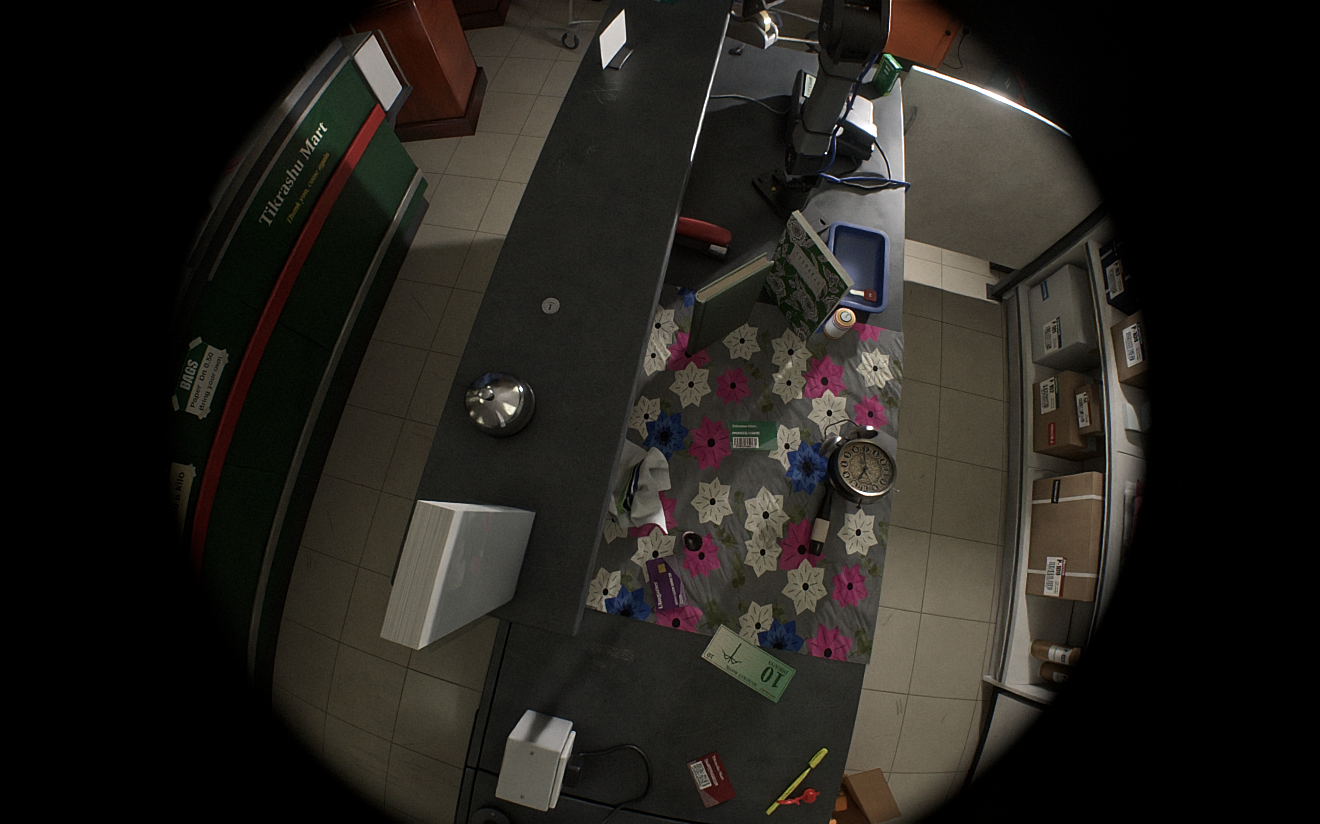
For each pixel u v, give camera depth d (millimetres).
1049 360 1504
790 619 691
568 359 560
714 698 662
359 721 1376
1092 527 1130
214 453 1077
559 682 669
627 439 770
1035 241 1425
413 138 2019
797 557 716
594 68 698
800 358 806
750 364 804
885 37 517
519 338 568
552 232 609
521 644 685
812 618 691
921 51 1978
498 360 560
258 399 1234
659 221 612
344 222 1429
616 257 598
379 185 1548
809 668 672
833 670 670
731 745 642
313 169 1229
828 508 715
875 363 803
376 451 1635
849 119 852
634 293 583
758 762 634
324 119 1200
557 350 563
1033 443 1478
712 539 725
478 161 1991
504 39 2238
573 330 570
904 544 1533
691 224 820
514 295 584
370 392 1697
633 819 611
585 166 639
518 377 528
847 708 653
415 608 286
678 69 695
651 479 680
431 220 1906
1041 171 1140
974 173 1248
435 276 1829
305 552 1533
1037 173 1153
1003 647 1334
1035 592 1296
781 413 780
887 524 728
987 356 1719
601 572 713
